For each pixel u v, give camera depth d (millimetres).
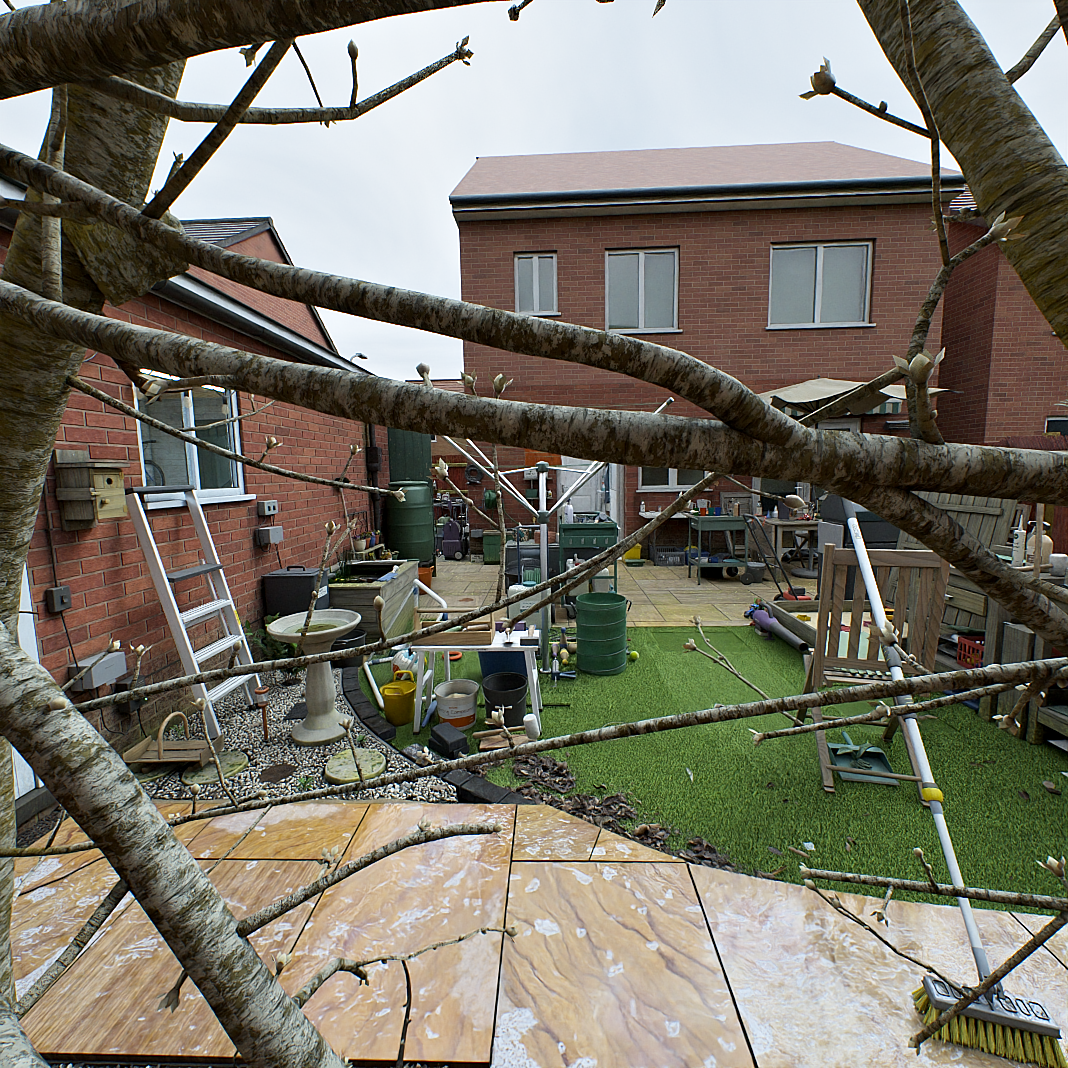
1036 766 2359
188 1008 1289
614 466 8521
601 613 3426
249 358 257
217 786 2246
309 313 14090
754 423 221
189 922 321
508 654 3311
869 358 7480
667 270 7738
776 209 7295
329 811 2026
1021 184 262
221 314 3094
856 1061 1139
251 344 3590
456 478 11420
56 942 1484
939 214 216
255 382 255
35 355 386
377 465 5782
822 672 2290
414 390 245
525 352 222
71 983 1361
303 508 4311
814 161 8242
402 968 1379
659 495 7826
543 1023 1234
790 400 5451
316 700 2608
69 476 2150
